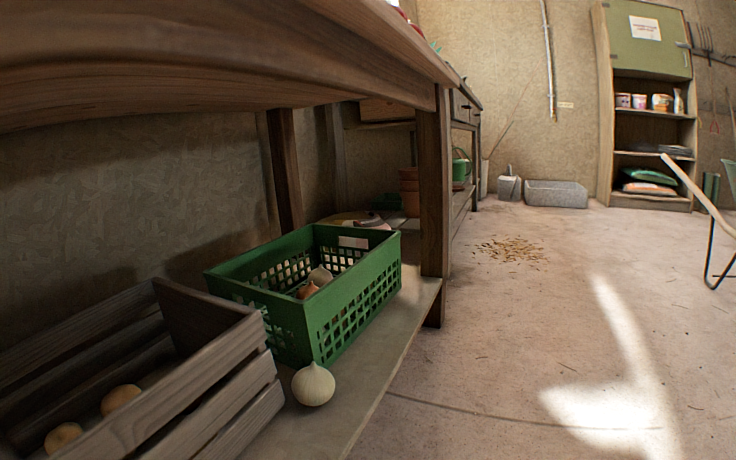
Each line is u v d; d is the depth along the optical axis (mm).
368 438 560
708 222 1474
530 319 904
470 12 2509
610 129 1994
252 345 384
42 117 363
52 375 310
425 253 877
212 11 165
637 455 346
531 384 638
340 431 399
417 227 1285
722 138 1569
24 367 263
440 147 770
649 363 571
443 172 798
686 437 307
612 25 1666
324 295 512
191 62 166
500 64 2557
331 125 1297
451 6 2569
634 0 1462
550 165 2620
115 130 592
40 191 438
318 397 429
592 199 2457
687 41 1322
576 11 2031
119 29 113
